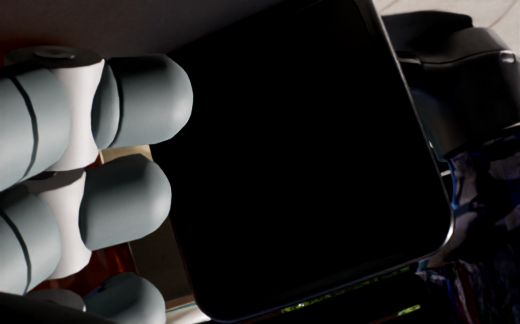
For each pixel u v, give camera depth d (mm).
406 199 272
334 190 281
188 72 308
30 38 254
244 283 289
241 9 294
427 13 371
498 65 383
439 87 382
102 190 175
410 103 276
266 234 289
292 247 284
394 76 278
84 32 266
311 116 288
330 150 284
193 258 298
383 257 272
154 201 184
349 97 284
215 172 299
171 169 306
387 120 278
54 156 142
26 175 137
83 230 173
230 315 289
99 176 177
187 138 305
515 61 396
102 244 180
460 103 386
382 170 276
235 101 299
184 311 517
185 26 293
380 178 276
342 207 280
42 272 158
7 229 148
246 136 296
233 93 300
